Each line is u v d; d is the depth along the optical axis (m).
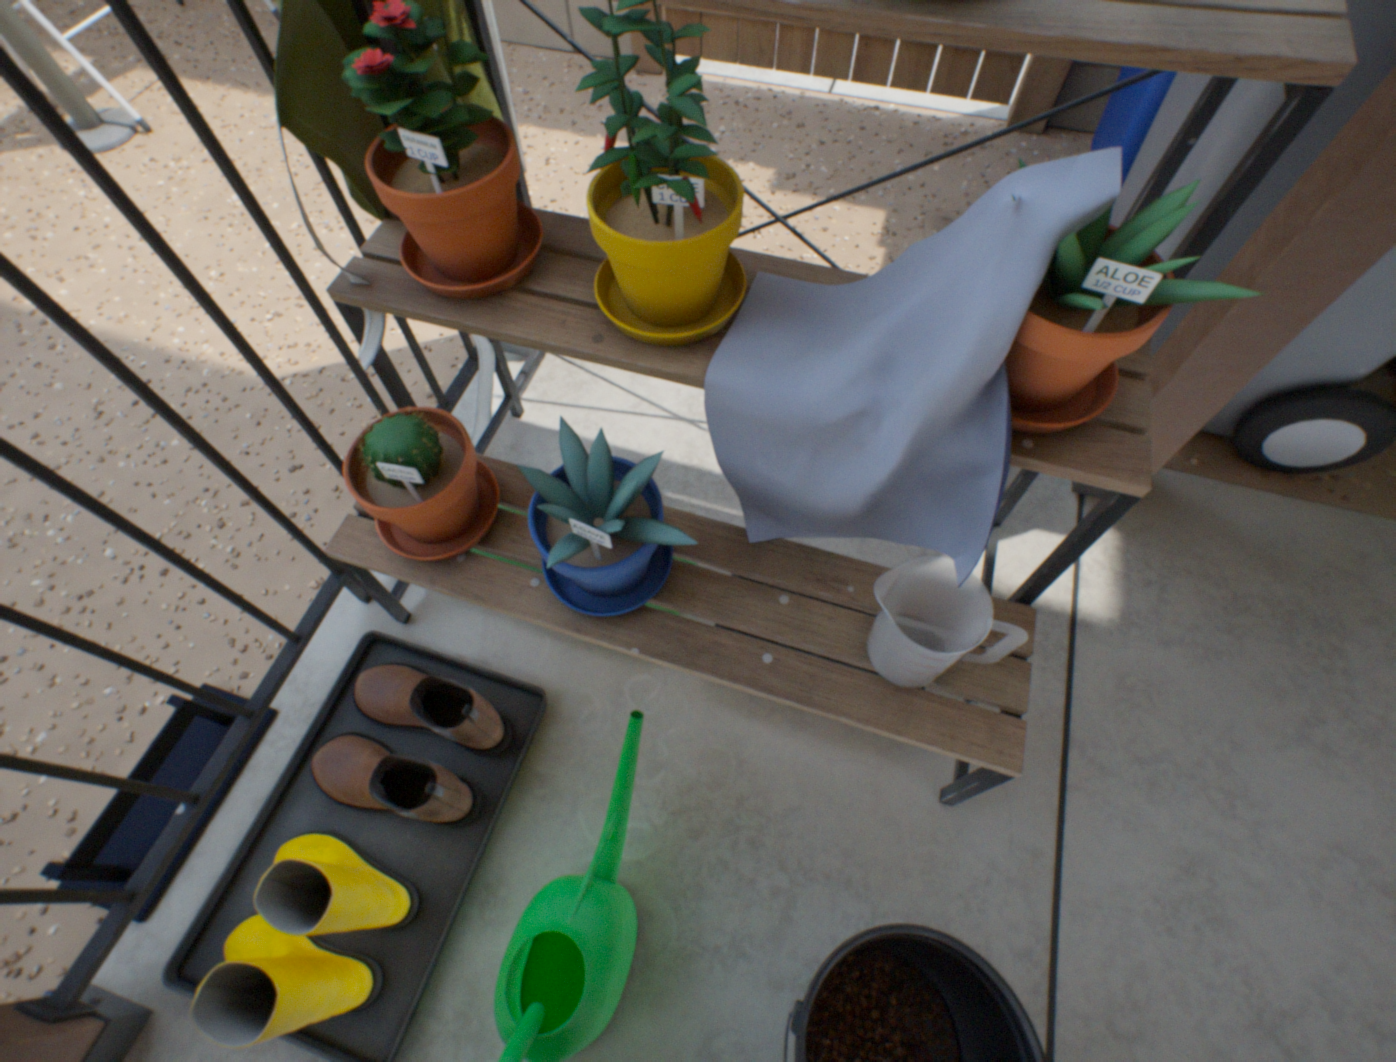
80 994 0.837
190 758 1.050
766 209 1.028
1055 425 0.664
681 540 0.758
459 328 0.799
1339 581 1.158
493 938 0.932
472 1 0.911
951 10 0.597
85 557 1.244
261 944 0.896
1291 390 1.156
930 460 0.722
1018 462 0.684
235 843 0.999
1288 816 0.984
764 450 0.786
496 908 0.950
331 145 0.750
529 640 1.143
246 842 0.978
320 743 1.062
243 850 0.976
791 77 1.959
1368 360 1.071
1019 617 0.867
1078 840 0.974
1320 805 0.991
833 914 0.936
